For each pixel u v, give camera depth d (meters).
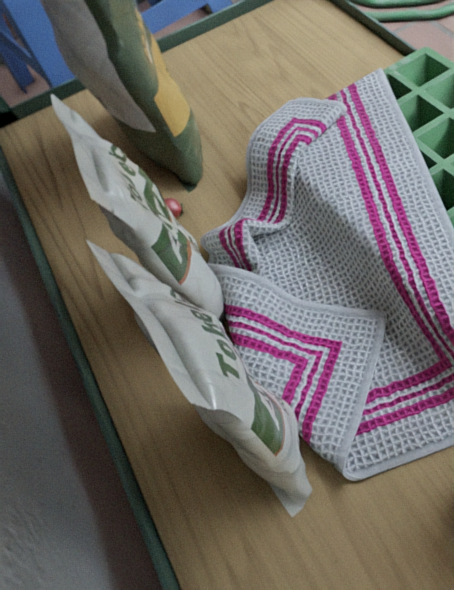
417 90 0.615
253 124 0.699
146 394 0.505
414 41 1.070
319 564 0.407
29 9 0.814
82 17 0.501
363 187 0.537
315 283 0.546
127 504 0.558
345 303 0.528
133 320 0.553
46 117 0.766
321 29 0.799
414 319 0.473
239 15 0.847
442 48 1.046
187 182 0.646
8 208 0.797
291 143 0.571
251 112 0.713
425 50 0.654
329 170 0.557
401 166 0.549
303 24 0.812
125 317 0.557
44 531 0.392
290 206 0.573
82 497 0.477
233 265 0.566
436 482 0.429
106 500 0.518
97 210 0.649
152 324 0.302
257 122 0.701
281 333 0.503
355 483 0.436
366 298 0.521
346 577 0.400
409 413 0.459
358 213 0.518
